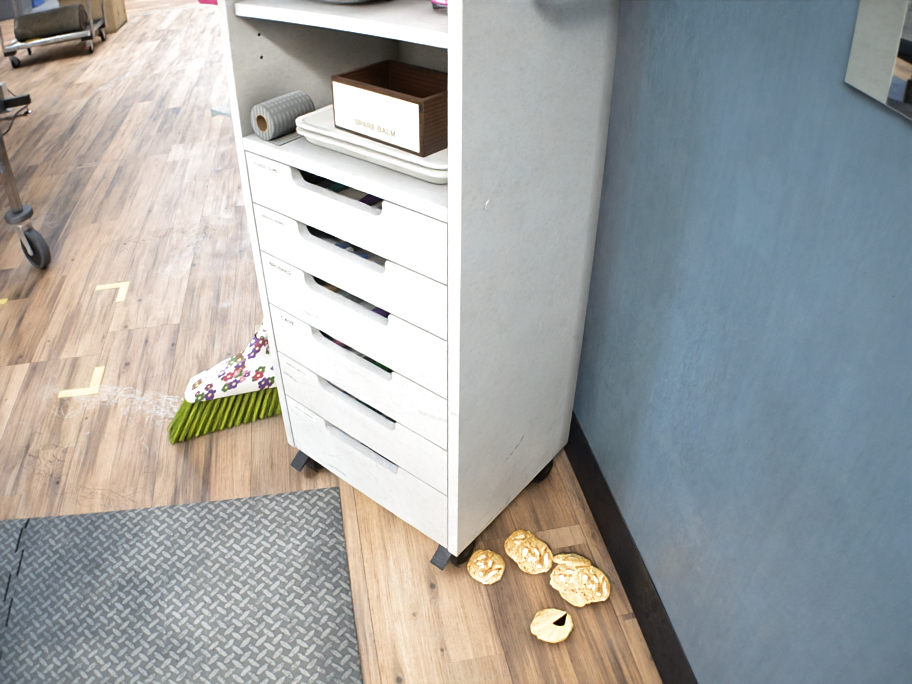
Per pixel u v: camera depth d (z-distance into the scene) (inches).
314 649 41.19
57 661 39.20
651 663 40.49
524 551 46.52
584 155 36.82
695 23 28.65
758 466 28.55
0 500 50.01
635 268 39.03
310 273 39.56
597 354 46.60
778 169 24.78
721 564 32.32
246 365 54.64
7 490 50.88
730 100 27.18
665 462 37.85
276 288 42.72
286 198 37.66
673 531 37.51
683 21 29.62
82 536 47.33
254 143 37.12
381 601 44.49
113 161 103.20
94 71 148.87
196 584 44.67
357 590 45.14
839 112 20.79
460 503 41.38
